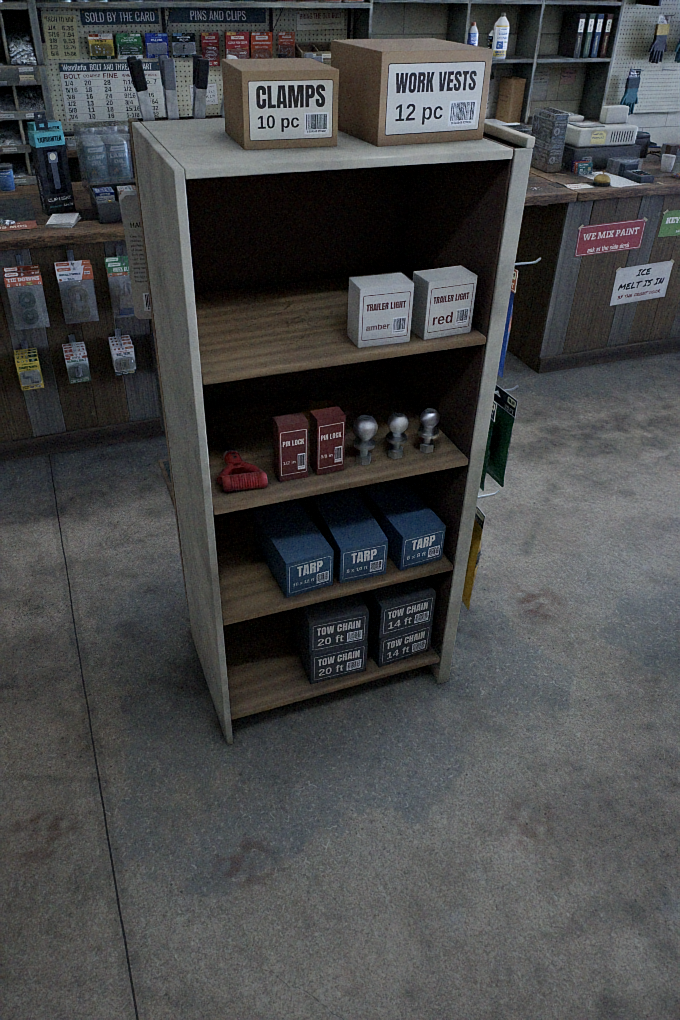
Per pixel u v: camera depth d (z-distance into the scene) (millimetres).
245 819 1997
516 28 5023
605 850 1949
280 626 2401
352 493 2164
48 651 2454
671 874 1900
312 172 1829
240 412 2064
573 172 3882
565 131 3767
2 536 2921
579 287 3945
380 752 2175
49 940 1740
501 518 3087
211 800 2039
